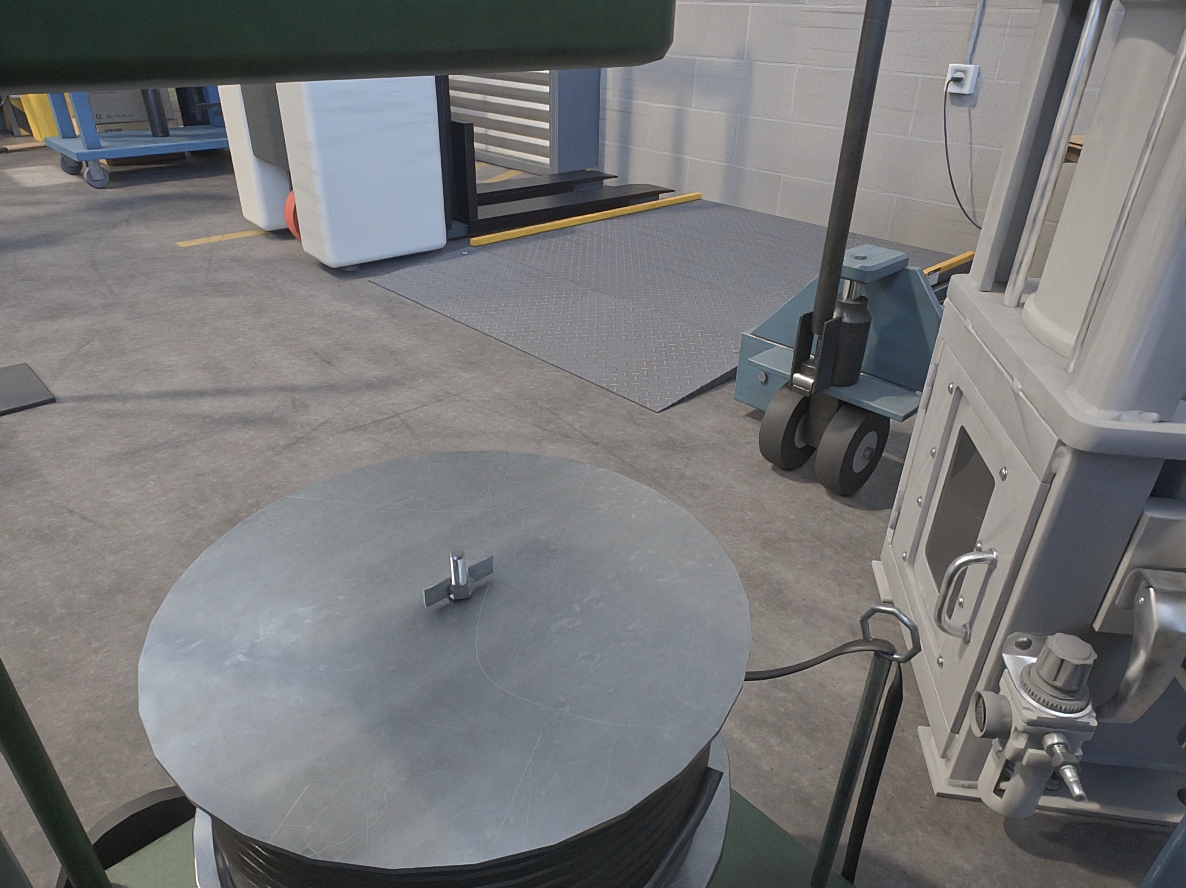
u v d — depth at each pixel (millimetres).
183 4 111
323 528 574
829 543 1338
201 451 1559
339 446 1589
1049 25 837
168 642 470
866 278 1277
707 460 1573
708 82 3310
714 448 1616
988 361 874
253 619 489
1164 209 601
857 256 1305
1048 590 767
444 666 458
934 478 1040
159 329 2116
